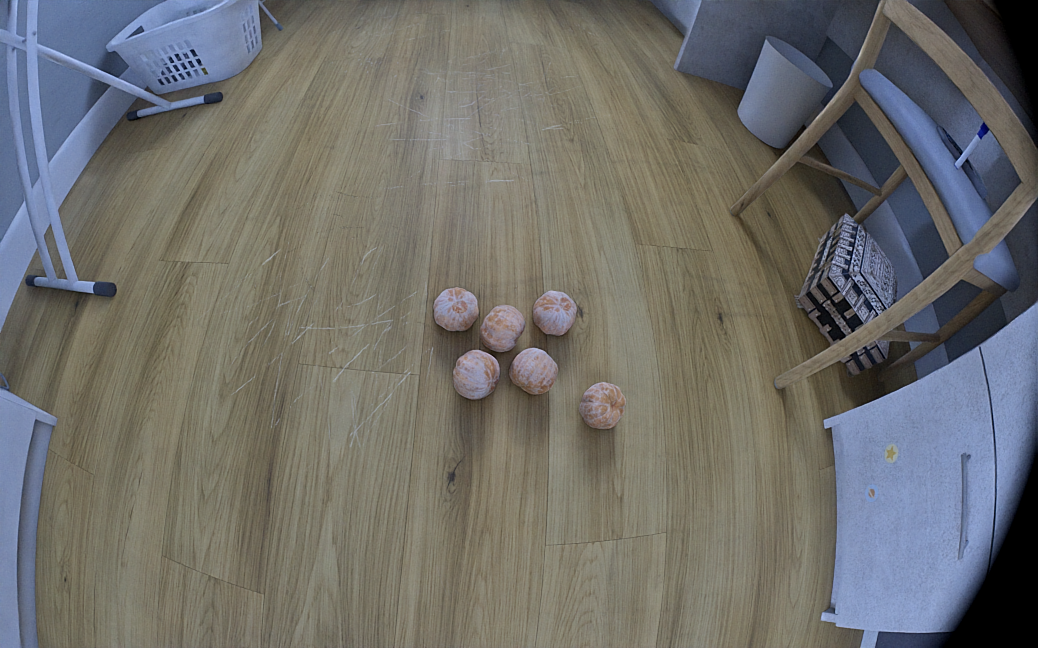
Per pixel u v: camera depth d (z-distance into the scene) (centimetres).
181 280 66.4
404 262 65.4
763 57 67.4
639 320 57.5
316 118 87.9
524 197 71.3
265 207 73.9
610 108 85.9
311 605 39.0
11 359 58.4
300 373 56.5
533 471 47.6
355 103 89.9
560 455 48.4
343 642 36.1
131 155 90.2
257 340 59.5
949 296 31.2
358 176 76.3
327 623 37.6
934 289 17.9
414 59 100.0
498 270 63.7
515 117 83.9
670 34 114.8
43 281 66.0
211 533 43.8
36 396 54.0
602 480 45.9
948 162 15.1
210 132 90.0
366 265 65.5
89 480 46.4
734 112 87.9
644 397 51.2
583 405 47.8
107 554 39.8
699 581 35.4
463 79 93.1
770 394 48.1
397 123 84.5
